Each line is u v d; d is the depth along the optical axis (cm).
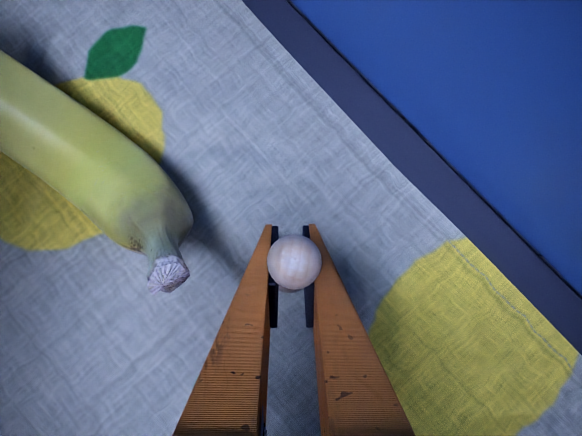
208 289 20.1
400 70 18.4
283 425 19.2
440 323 19.7
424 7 14.5
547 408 19.2
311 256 9.3
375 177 20.7
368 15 17.4
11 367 19.7
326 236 20.3
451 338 19.6
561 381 19.3
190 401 7.6
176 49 21.7
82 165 17.2
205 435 7.0
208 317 19.9
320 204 20.5
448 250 20.2
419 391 19.4
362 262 20.1
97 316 20.0
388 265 20.1
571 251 17.9
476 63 14.4
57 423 19.4
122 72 21.5
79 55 21.7
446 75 16.1
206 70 21.5
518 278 20.1
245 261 20.2
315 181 20.7
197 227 20.5
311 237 13.1
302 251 9.2
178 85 21.4
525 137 15.1
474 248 20.2
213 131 21.1
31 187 20.8
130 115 21.2
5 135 17.3
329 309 9.9
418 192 20.6
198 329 19.8
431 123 19.5
